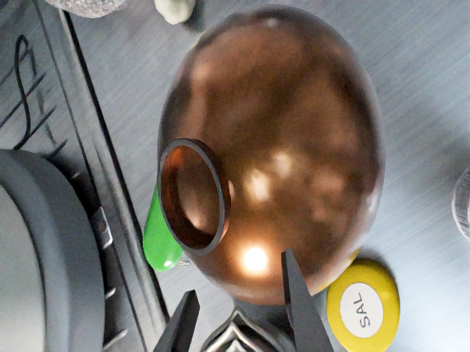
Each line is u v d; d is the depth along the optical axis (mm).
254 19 306
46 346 485
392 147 402
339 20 426
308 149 270
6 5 643
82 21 577
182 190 301
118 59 549
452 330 378
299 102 273
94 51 567
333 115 277
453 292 378
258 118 272
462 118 377
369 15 413
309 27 303
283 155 269
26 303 454
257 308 460
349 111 284
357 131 286
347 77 293
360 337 385
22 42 635
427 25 391
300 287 113
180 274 503
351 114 285
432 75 388
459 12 379
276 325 450
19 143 584
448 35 383
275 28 296
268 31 295
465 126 376
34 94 622
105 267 558
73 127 587
